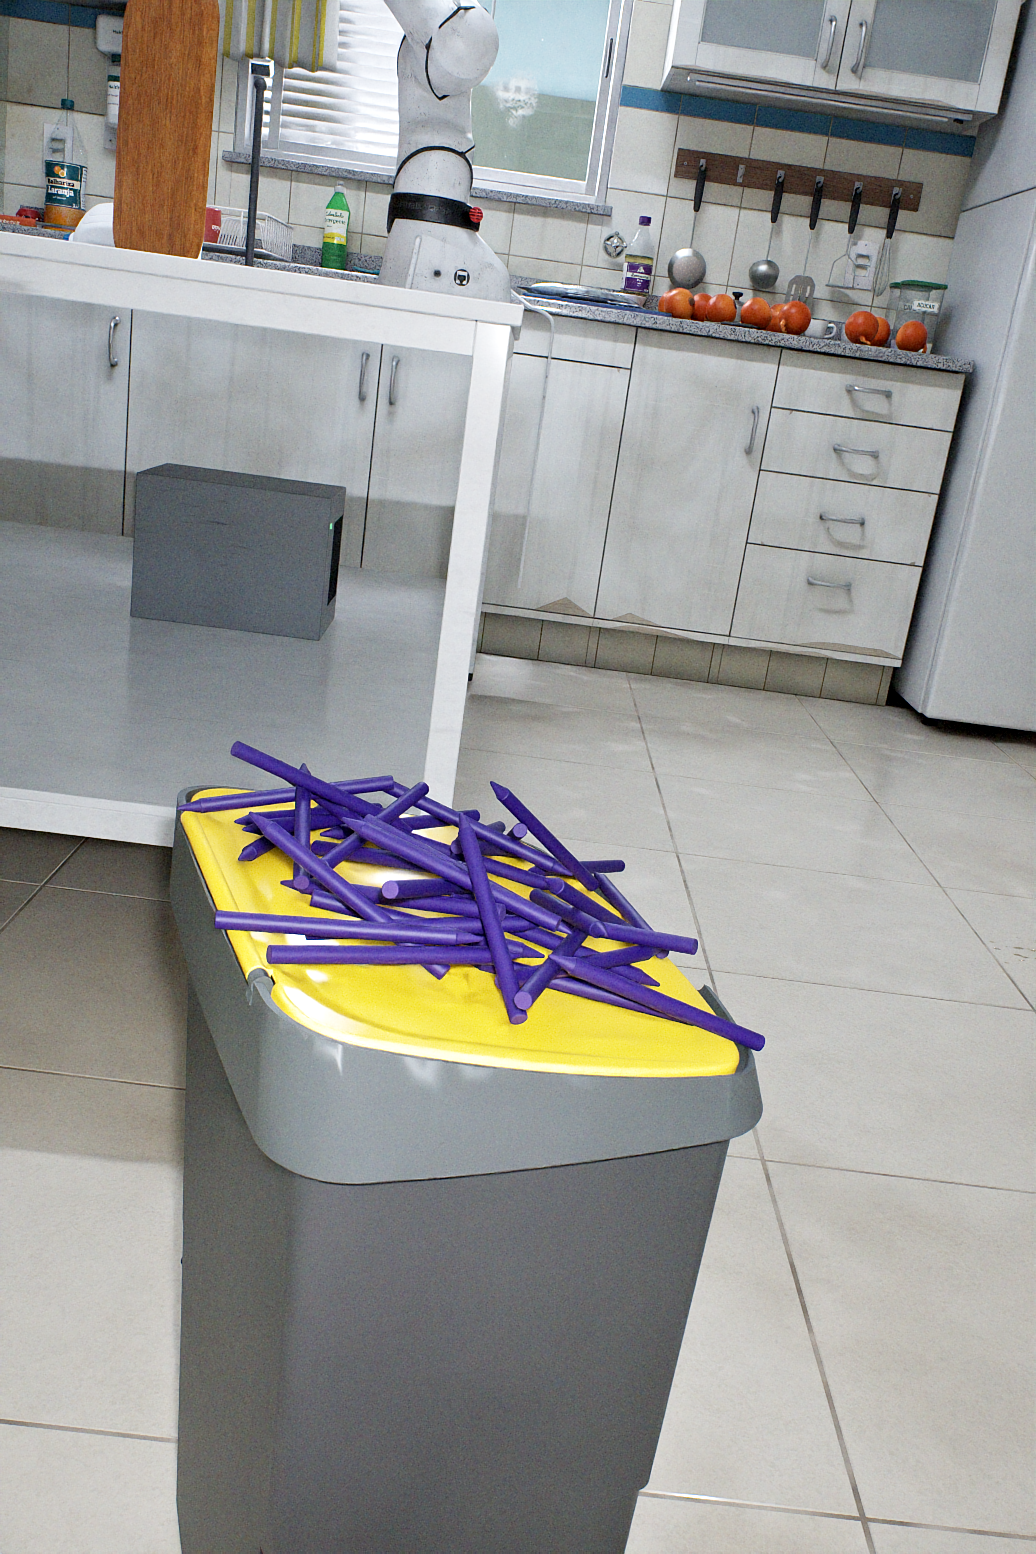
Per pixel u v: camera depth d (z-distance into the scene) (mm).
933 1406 1078
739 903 2065
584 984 621
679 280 3615
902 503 3326
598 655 3511
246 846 667
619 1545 692
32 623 2202
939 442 3281
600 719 3020
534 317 3202
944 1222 1325
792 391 3248
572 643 3502
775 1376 1087
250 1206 606
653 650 3505
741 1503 960
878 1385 1093
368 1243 550
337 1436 584
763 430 3276
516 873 748
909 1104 1540
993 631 3229
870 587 3390
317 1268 547
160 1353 1021
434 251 1930
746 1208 1303
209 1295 711
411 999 572
